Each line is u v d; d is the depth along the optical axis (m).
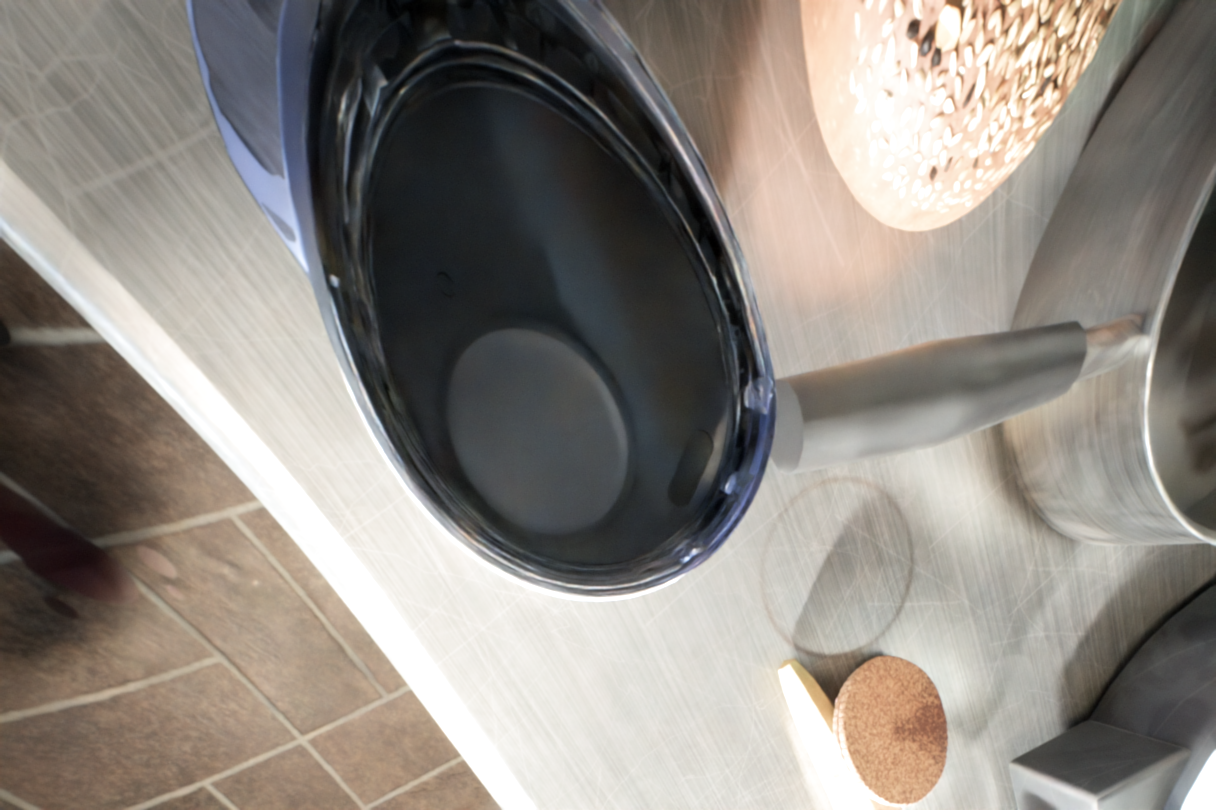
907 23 0.208
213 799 1.059
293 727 1.054
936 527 0.308
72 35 0.207
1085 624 0.354
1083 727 0.358
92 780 1.017
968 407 0.199
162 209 0.213
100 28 0.207
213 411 0.223
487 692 0.271
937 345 0.194
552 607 0.267
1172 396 0.316
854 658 0.318
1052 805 0.339
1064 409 0.267
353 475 0.234
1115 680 0.362
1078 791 0.317
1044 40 0.215
